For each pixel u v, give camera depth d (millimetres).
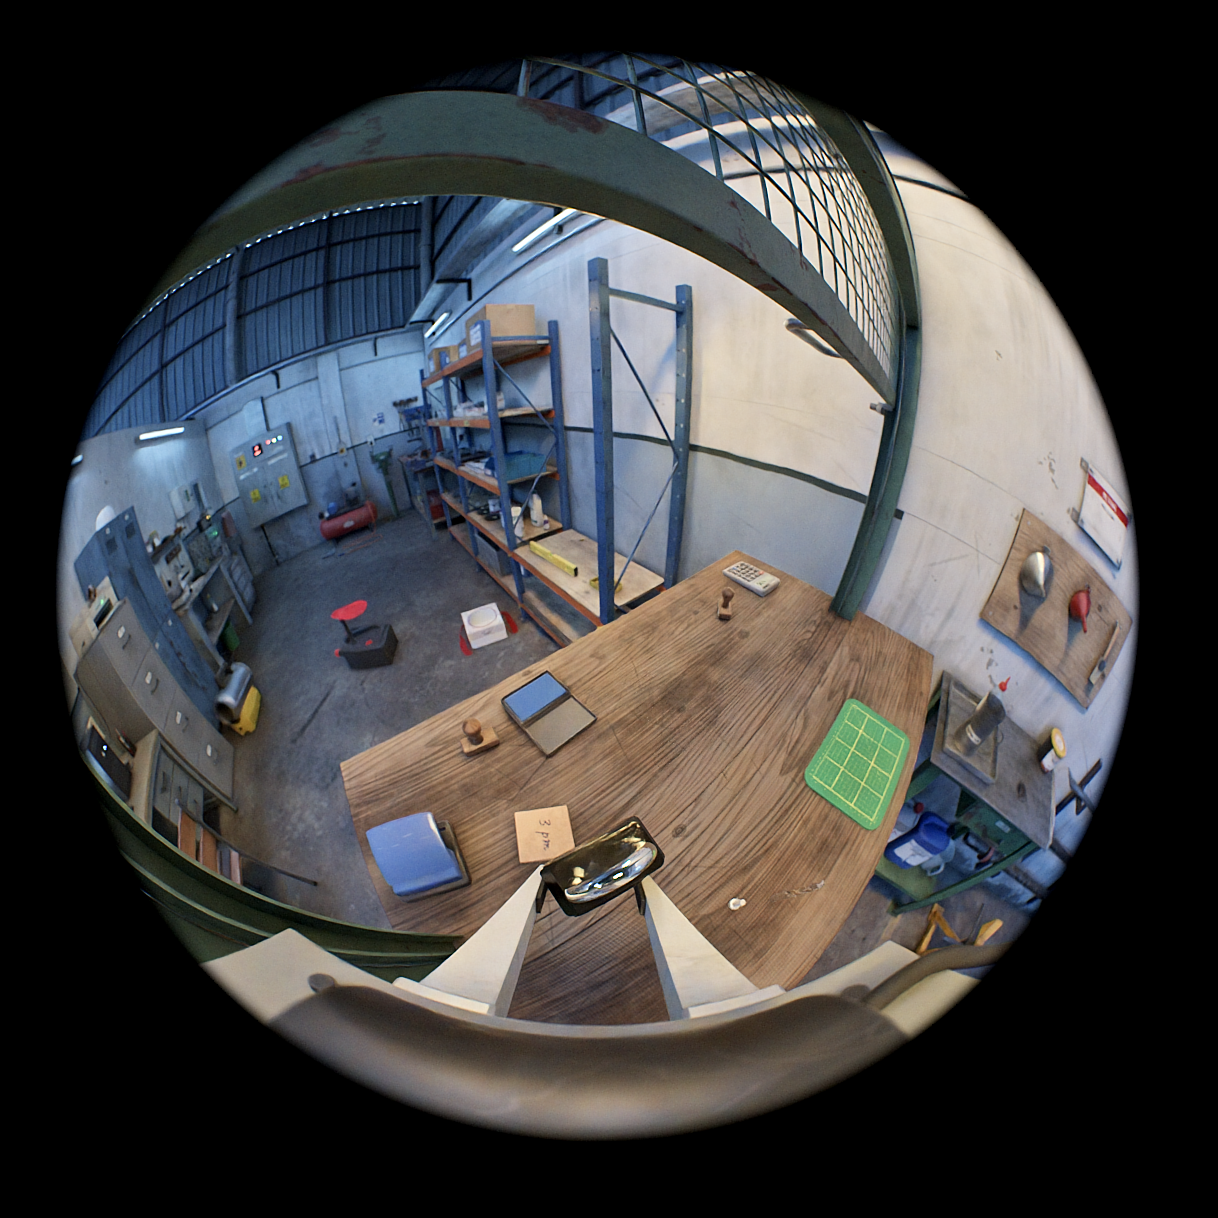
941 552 609
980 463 411
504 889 310
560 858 108
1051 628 270
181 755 590
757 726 507
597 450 1002
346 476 3663
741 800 403
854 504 810
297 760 1254
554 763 477
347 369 3001
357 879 828
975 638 552
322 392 2860
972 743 399
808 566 1031
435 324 2762
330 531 3532
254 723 1340
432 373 2330
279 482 2920
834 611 748
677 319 929
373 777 427
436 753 481
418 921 249
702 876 318
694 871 326
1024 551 343
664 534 1569
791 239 487
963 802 396
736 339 860
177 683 776
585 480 1898
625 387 1354
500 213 966
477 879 318
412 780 434
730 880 307
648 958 231
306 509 3502
